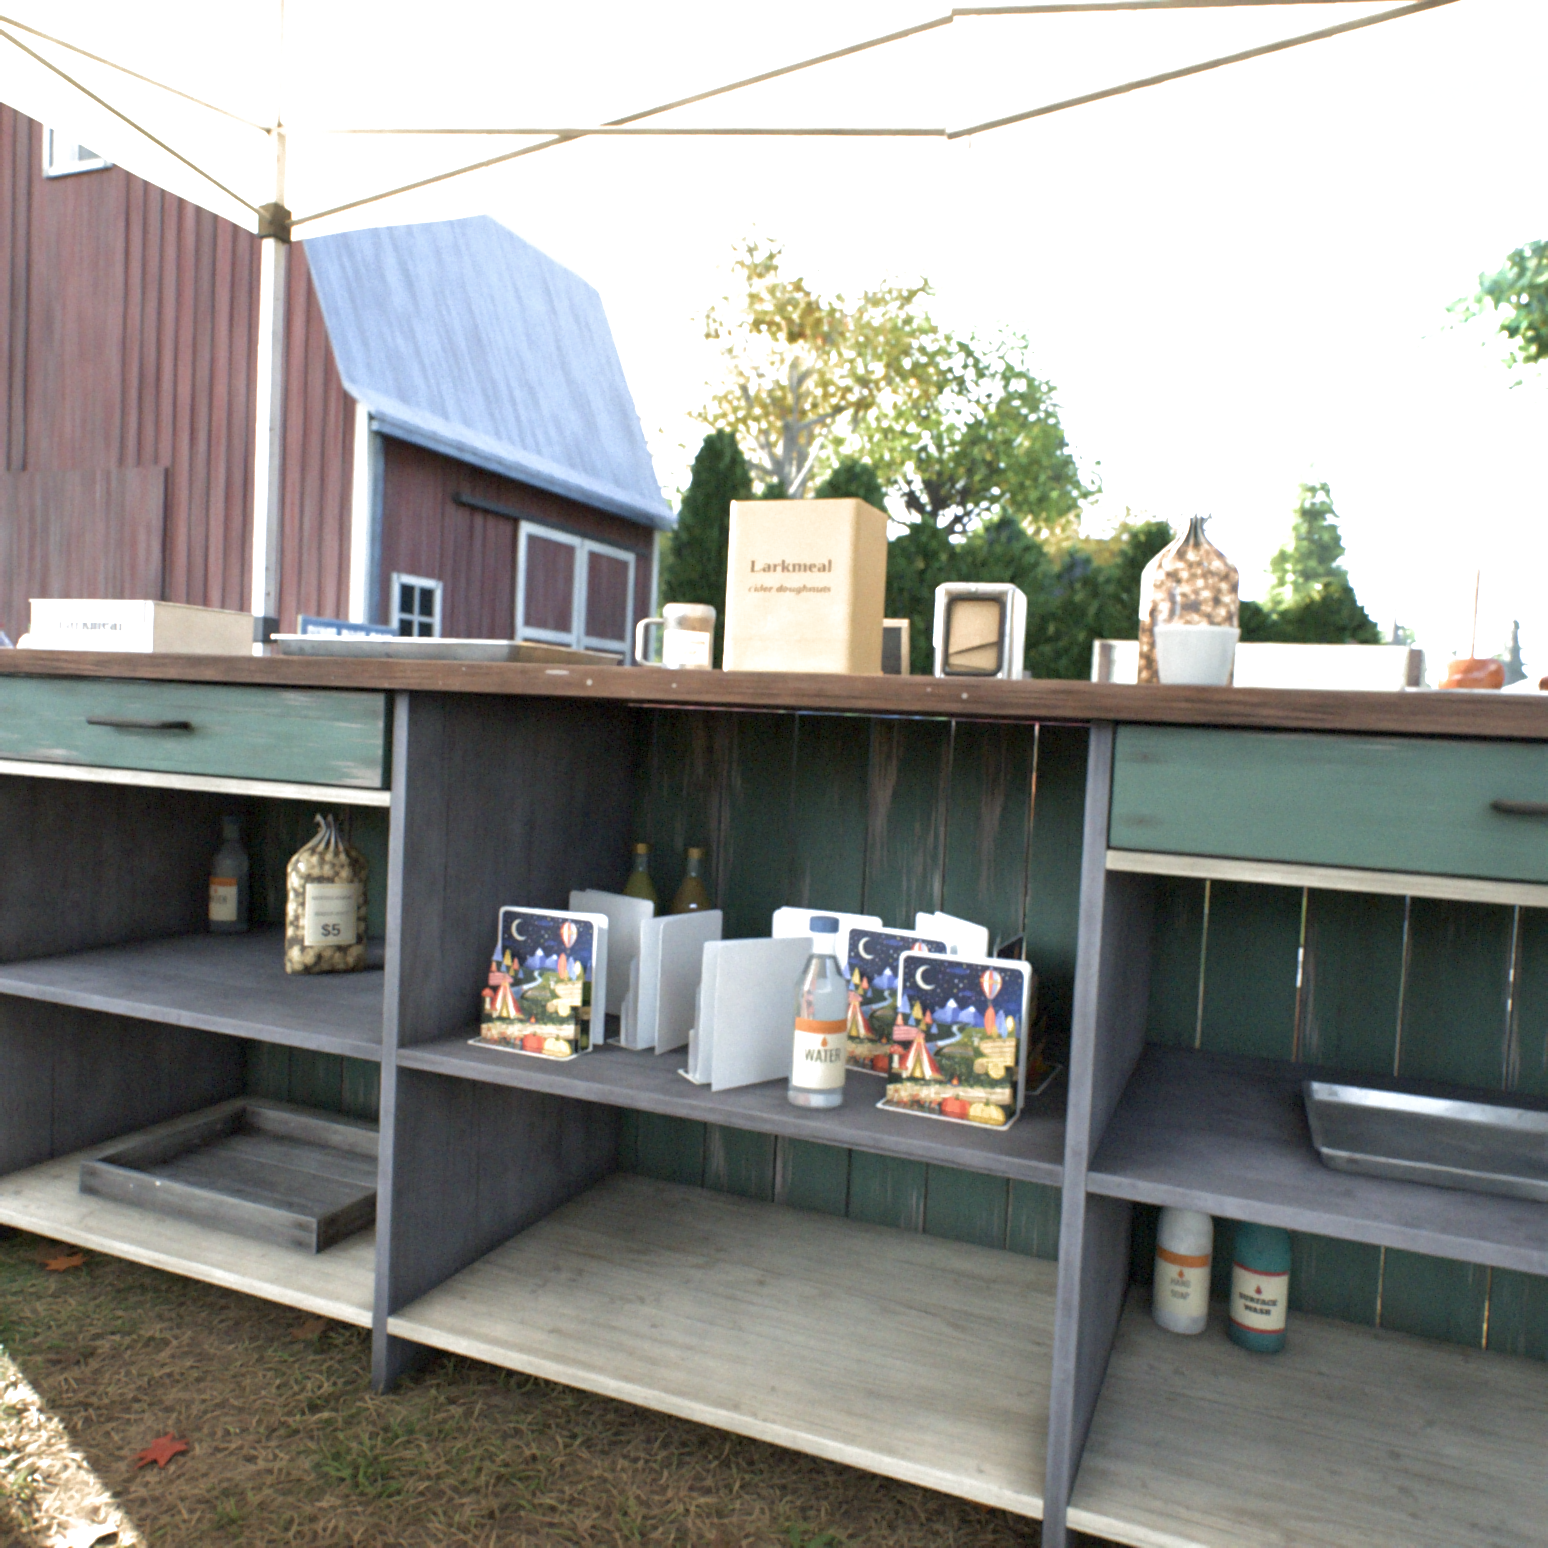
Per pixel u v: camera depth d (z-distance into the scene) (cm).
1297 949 167.7
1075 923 178.8
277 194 260.3
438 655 155.4
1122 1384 147.1
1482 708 104.4
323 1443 143.5
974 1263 178.6
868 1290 168.4
